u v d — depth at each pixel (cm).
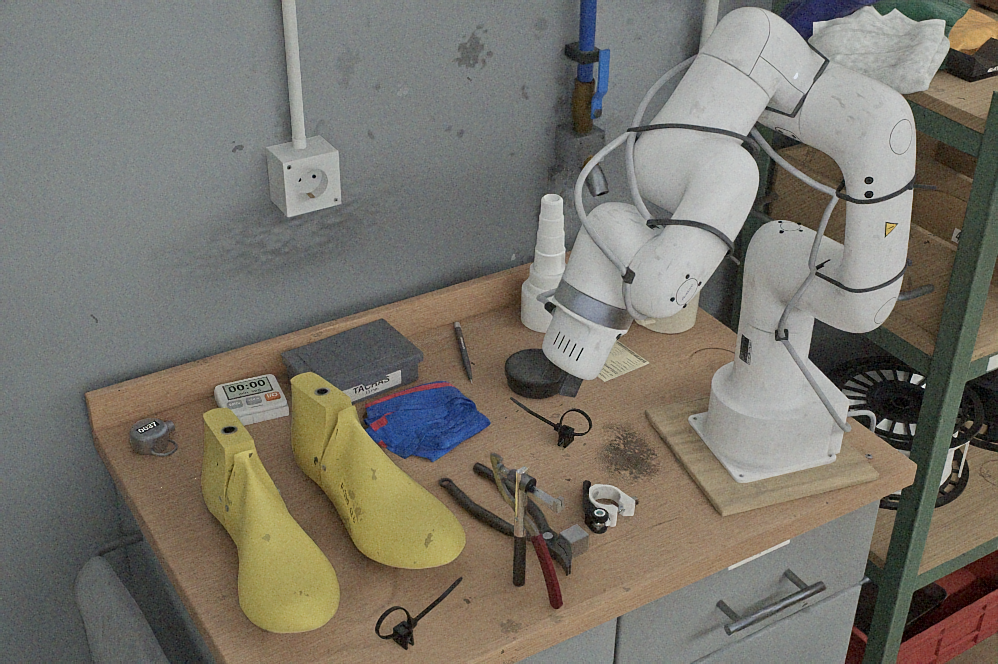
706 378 166.4
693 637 149.5
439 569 136.4
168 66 144.1
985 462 214.3
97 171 145.5
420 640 128.0
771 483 147.4
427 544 131.0
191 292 159.2
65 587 170.3
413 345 163.8
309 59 152.7
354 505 136.6
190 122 148.6
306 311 169.6
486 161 173.5
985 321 178.8
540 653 135.5
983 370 176.3
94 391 153.5
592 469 150.6
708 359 170.0
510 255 183.5
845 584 162.1
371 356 161.4
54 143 141.4
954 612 236.7
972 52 171.4
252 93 150.9
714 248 117.1
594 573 136.2
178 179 151.2
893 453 153.9
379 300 175.1
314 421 141.9
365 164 163.7
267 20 147.6
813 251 129.4
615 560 137.9
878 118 118.5
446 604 132.1
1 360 150.2
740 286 204.9
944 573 198.3
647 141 120.1
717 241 116.9
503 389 163.7
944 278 171.2
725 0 182.1
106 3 137.2
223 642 127.4
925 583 196.6
